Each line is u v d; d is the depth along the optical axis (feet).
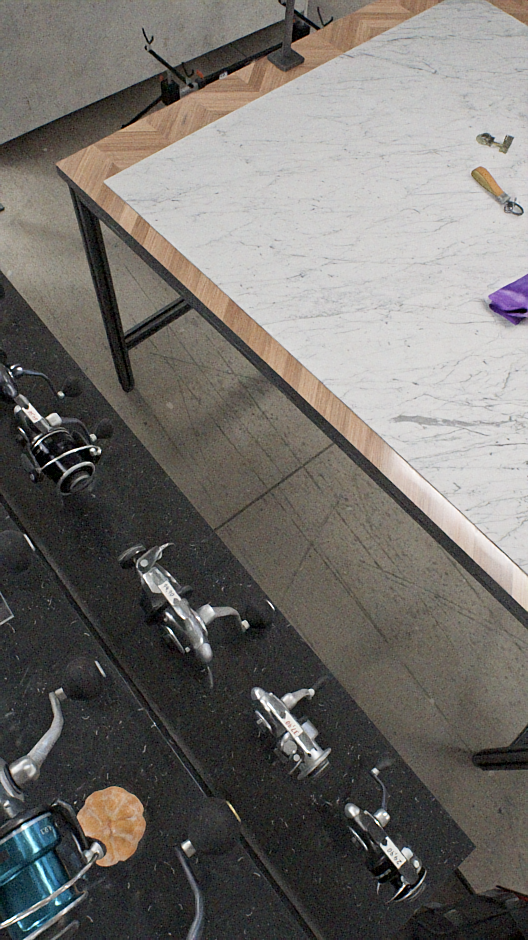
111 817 1.746
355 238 3.843
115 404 6.257
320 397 3.358
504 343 3.553
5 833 1.400
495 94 4.513
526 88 4.561
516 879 4.657
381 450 3.238
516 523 3.087
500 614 5.521
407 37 4.763
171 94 6.957
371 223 3.903
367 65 4.590
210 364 6.505
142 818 1.779
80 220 4.408
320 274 3.708
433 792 4.892
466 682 5.261
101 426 2.901
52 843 1.444
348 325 3.557
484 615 5.511
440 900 3.567
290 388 3.404
